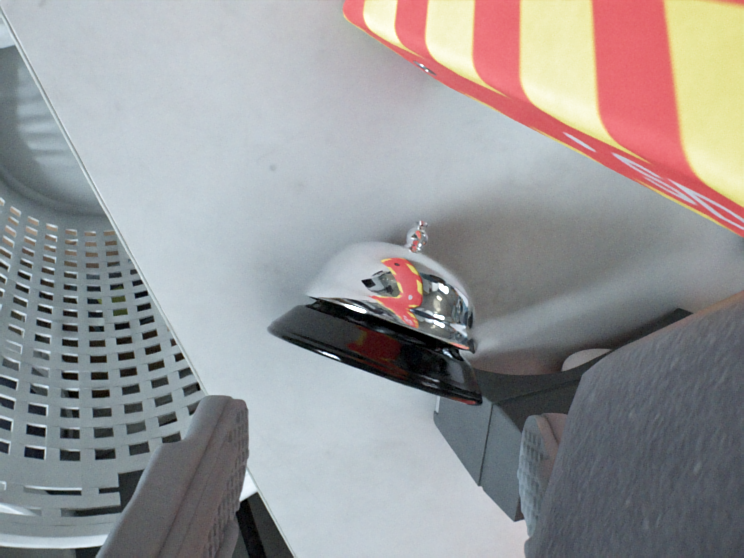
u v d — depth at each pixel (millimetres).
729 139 95
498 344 332
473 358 329
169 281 250
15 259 779
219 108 228
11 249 788
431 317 225
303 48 229
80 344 711
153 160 227
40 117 875
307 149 246
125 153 223
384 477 345
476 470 309
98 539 521
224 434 156
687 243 350
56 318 733
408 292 225
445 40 165
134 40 208
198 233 246
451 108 261
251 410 292
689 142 100
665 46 110
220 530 152
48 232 873
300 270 269
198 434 155
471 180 280
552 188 299
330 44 232
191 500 134
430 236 286
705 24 105
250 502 872
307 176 251
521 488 176
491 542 409
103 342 1063
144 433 619
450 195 280
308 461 319
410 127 258
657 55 111
